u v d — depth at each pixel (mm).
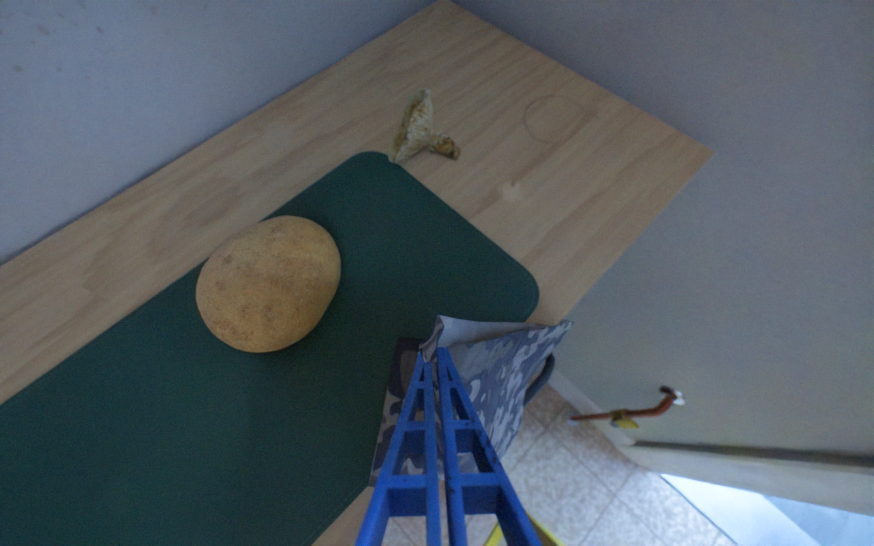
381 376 231
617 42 324
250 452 214
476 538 938
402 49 371
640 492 971
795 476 519
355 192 292
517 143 314
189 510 203
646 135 314
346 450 214
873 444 407
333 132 325
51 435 221
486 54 364
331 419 221
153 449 217
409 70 357
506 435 261
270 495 205
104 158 295
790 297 364
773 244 341
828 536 921
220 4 281
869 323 325
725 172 330
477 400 166
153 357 240
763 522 933
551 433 1036
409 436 93
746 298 402
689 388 597
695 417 642
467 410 98
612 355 714
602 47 336
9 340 251
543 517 953
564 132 318
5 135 245
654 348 594
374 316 248
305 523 199
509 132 320
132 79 274
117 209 296
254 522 200
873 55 221
